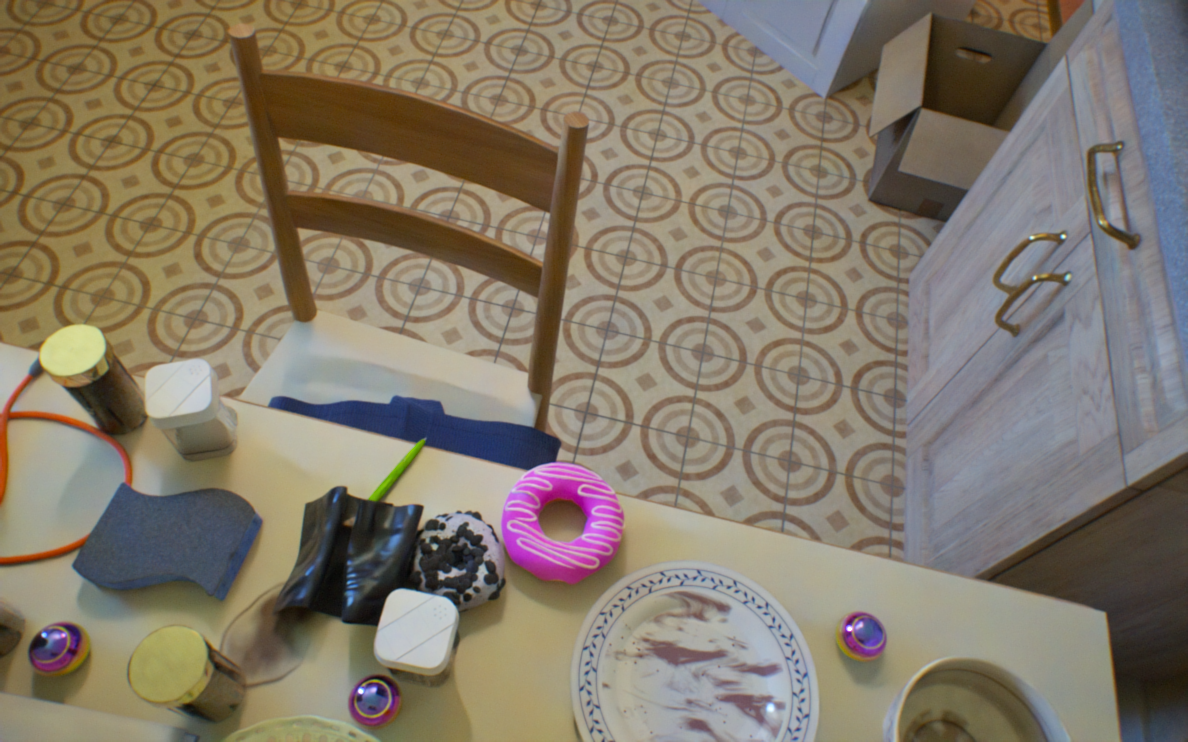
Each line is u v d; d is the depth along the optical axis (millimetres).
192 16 2144
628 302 1776
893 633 698
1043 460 1057
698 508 1546
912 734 645
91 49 2052
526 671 660
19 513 692
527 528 686
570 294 1775
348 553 656
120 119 1937
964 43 1951
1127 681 1389
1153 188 900
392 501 724
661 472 1578
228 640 653
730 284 1824
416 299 1737
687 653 671
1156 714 1325
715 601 687
